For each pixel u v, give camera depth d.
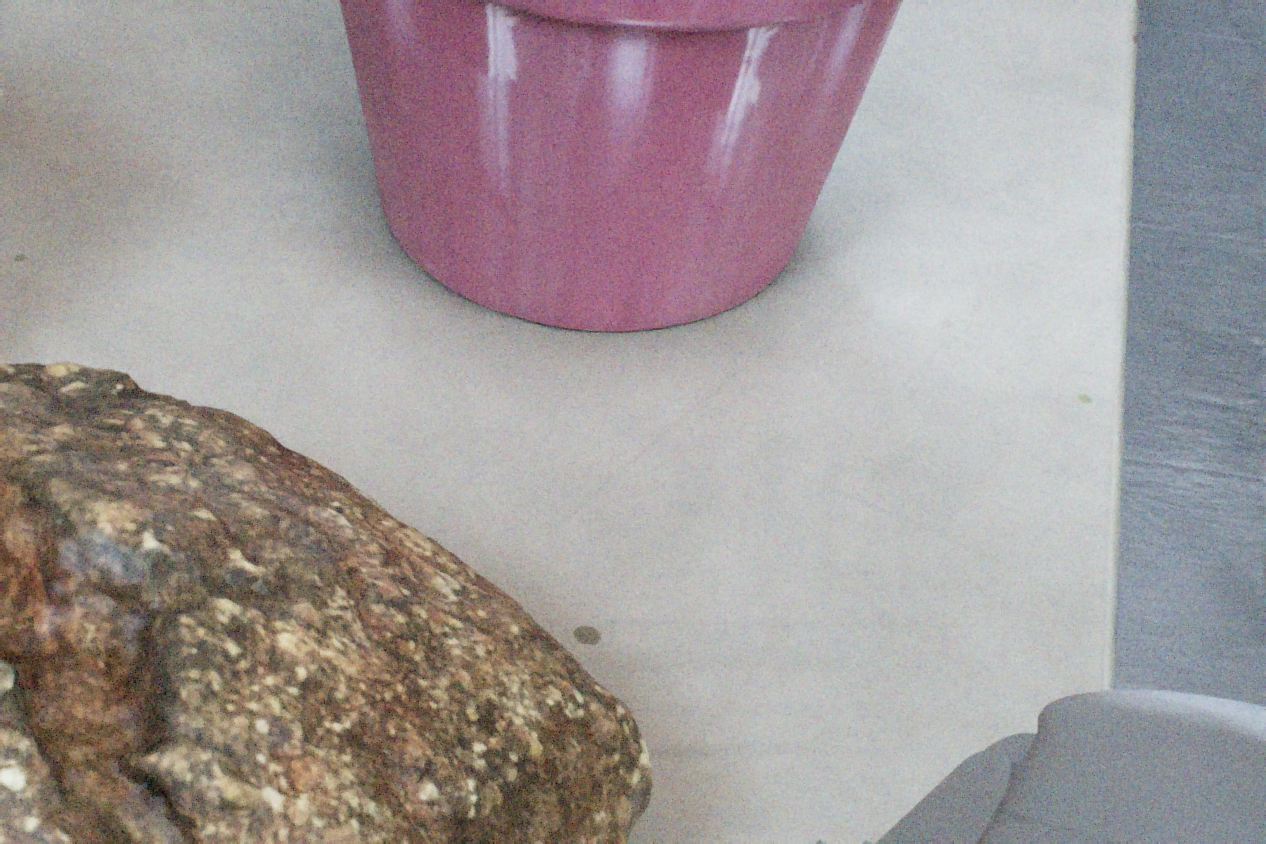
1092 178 0.796
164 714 0.526
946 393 0.732
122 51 0.802
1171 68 2.305
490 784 0.552
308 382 0.717
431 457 0.702
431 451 0.704
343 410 0.711
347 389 0.716
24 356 0.715
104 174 0.765
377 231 0.758
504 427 0.711
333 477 0.595
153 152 0.773
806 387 0.730
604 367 0.729
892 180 0.789
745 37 0.676
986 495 0.708
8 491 0.552
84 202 0.757
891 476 0.710
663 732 0.648
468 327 0.735
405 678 0.550
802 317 0.748
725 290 0.739
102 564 0.539
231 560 0.546
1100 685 0.668
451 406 0.715
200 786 0.523
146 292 0.735
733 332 0.742
